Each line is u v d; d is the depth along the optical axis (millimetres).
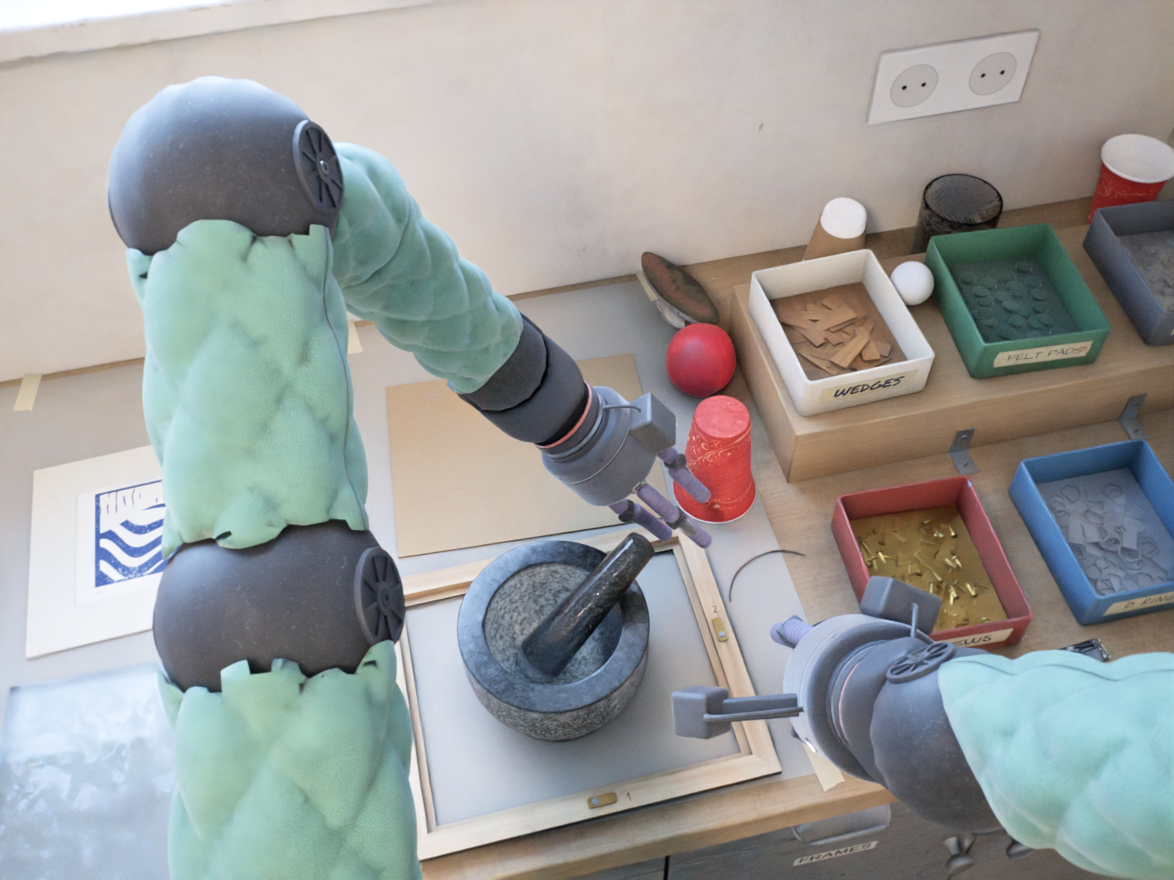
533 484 1104
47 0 930
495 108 1089
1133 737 350
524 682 866
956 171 1283
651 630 1004
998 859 1288
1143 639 989
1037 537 1044
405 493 1100
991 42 1146
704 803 907
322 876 447
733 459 1019
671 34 1070
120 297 1162
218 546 472
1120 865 360
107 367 1217
